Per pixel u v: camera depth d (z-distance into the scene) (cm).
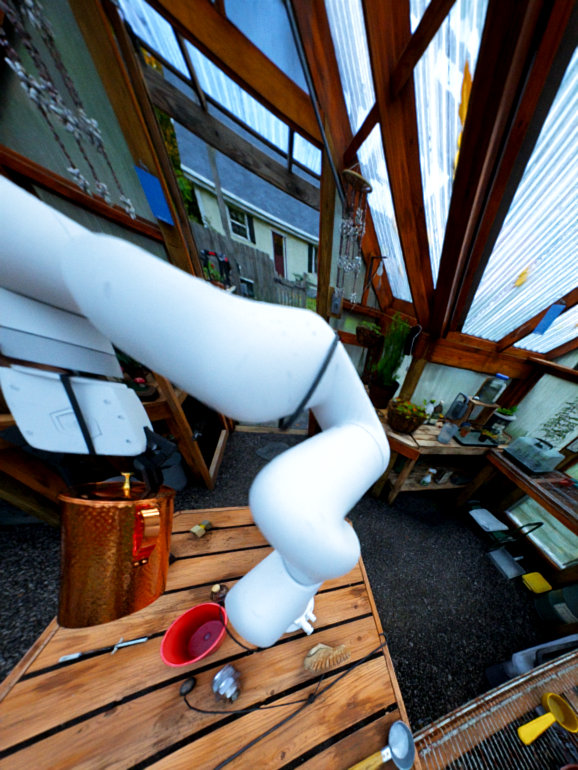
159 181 130.2
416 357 149.6
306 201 268.1
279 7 118.5
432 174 98.3
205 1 111.9
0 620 104.3
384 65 87.2
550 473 176.2
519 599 169.0
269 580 25.7
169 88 220.7
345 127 136.0
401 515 203.5
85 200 130.8
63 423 28.9
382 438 22.3
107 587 32.5
